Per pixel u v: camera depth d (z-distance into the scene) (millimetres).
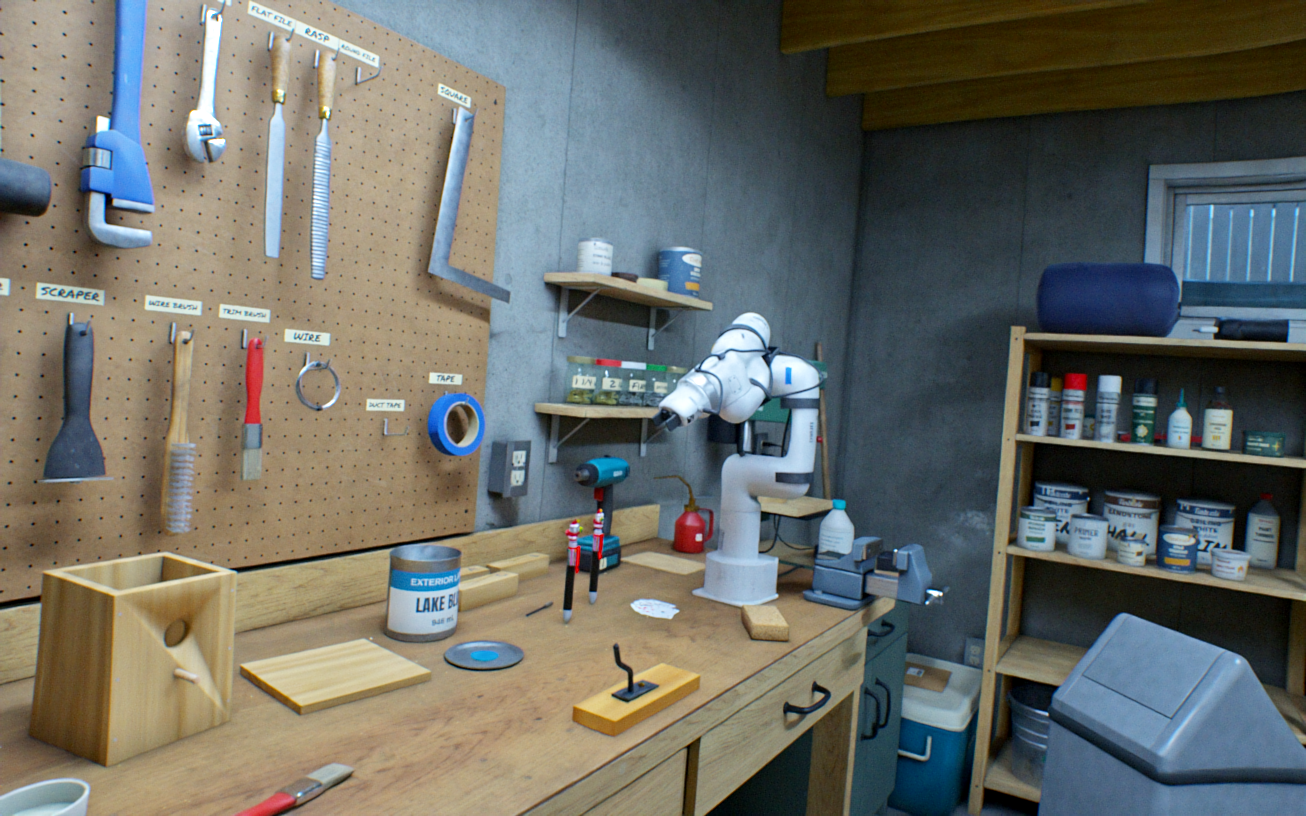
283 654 1098
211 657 853
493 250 1535
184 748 805
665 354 2129
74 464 914
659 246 2067
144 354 1024
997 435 2978
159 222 1026
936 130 3132
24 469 915
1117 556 2497
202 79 1018
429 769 817
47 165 912
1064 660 2628
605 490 1719
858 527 3254
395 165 1334
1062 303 2476
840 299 3203
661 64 2016
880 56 2807
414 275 1383
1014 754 2590
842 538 2014
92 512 981
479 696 1012
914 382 3148
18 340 901
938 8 2300
